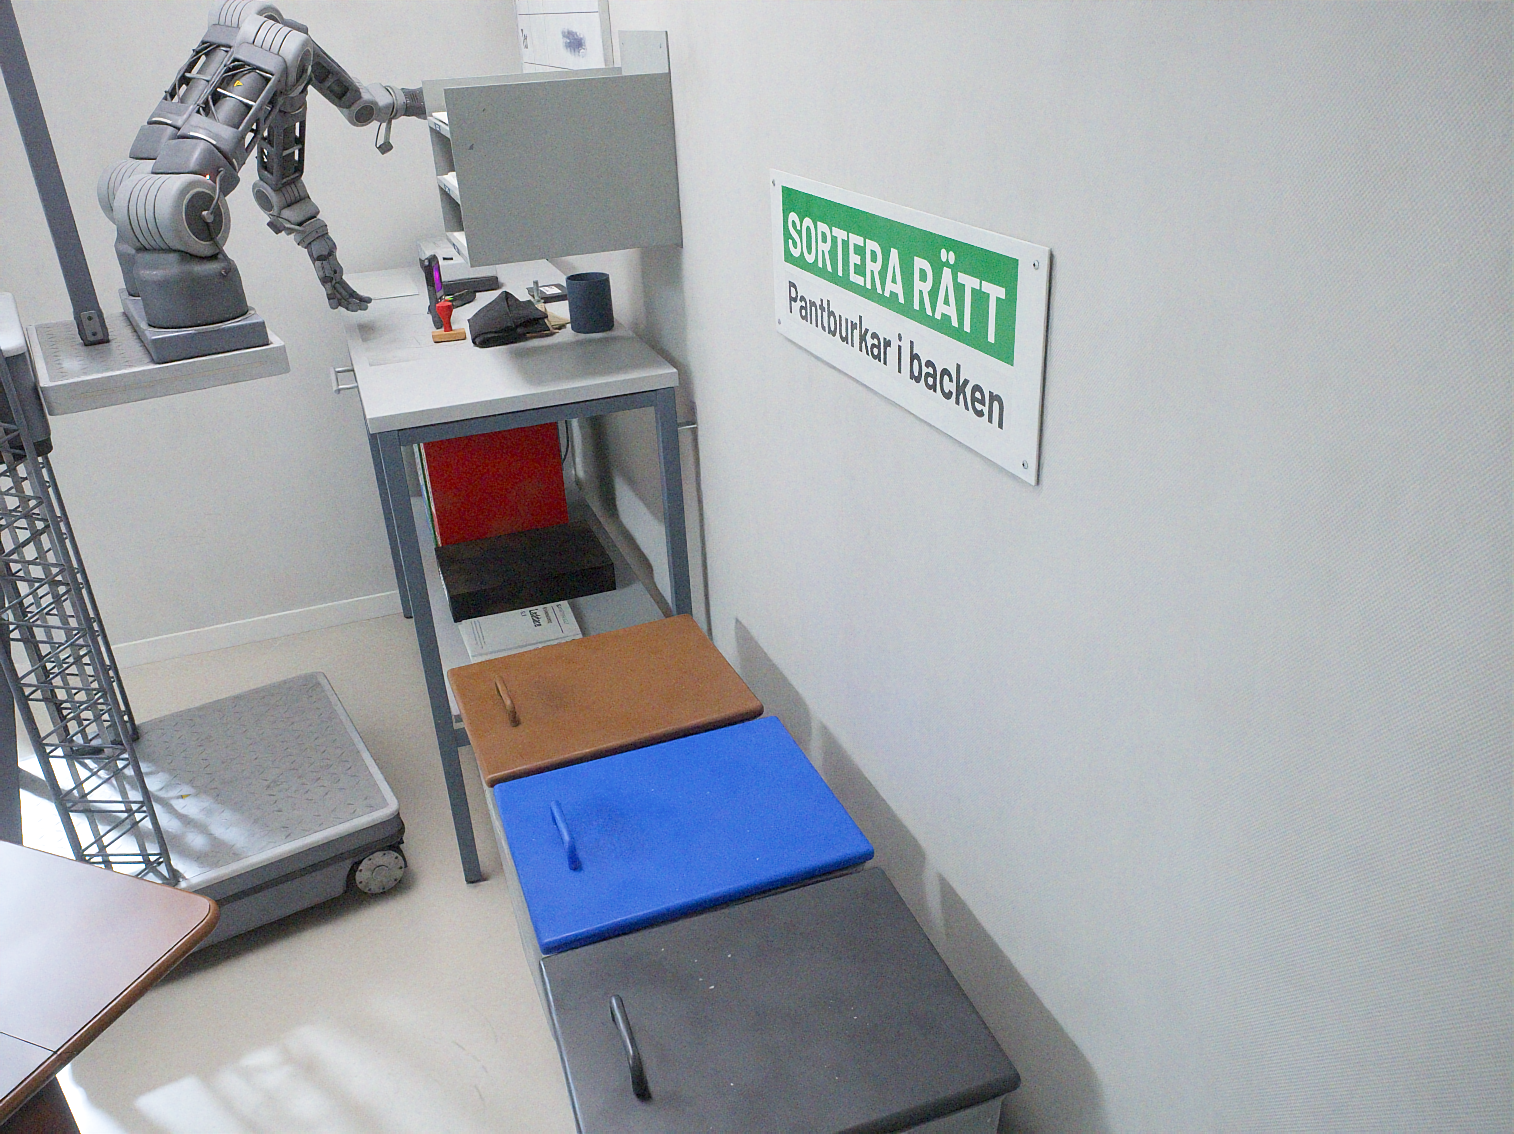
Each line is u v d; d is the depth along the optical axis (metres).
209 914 1.054
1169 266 0.800
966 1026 1.127
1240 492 0.778
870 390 1.291
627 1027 1.101
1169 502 0.848
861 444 1.343
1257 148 0.707
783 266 1.448
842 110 1.222
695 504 2.070
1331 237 0.668
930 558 1.233
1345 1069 0.791
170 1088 1.776
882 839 1.526
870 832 1.563
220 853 1.986
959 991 1.167
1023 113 0.924
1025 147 0.930
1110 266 0.859
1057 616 1.021
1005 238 0.973
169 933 1.032
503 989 1.923
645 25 1.801
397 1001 1.911
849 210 1.240
